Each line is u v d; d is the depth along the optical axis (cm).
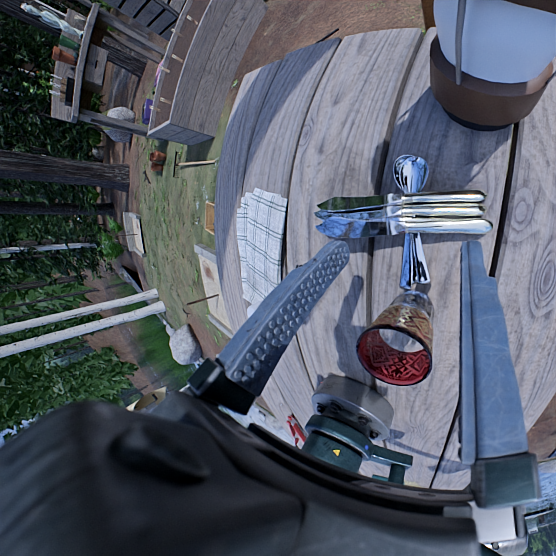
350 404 18.7
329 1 55.5
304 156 18.0
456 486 34.8
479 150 19.0
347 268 20.5
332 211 15.5
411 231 17.1
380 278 20.8
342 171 18.7
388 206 17.1
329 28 64.3
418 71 17.0
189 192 74.3
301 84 15.9
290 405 25.6
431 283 21.1
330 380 21.7
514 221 20.3
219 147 72.6
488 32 5.9
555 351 23.4
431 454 28.1
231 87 61.6
